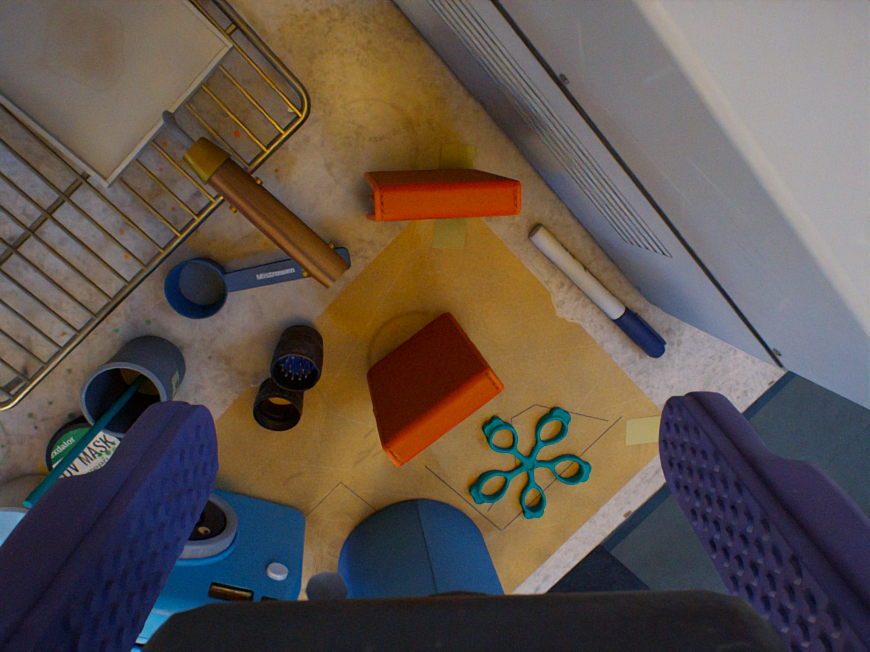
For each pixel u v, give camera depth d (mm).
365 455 461
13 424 413
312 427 448
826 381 280
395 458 342
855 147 190
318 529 471
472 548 437
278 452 449
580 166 330
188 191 393
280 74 354
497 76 322
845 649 74
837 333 231
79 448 341
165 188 358
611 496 508
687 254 299
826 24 178
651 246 340
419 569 398
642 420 493
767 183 190
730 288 287
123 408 391
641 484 511
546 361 466
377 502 473
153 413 117
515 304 450
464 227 428
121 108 341
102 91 337
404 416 352
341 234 417
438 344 402
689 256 299
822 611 78
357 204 413
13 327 397
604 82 225
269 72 383
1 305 393
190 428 116
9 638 72
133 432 112
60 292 396
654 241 329
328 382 441
